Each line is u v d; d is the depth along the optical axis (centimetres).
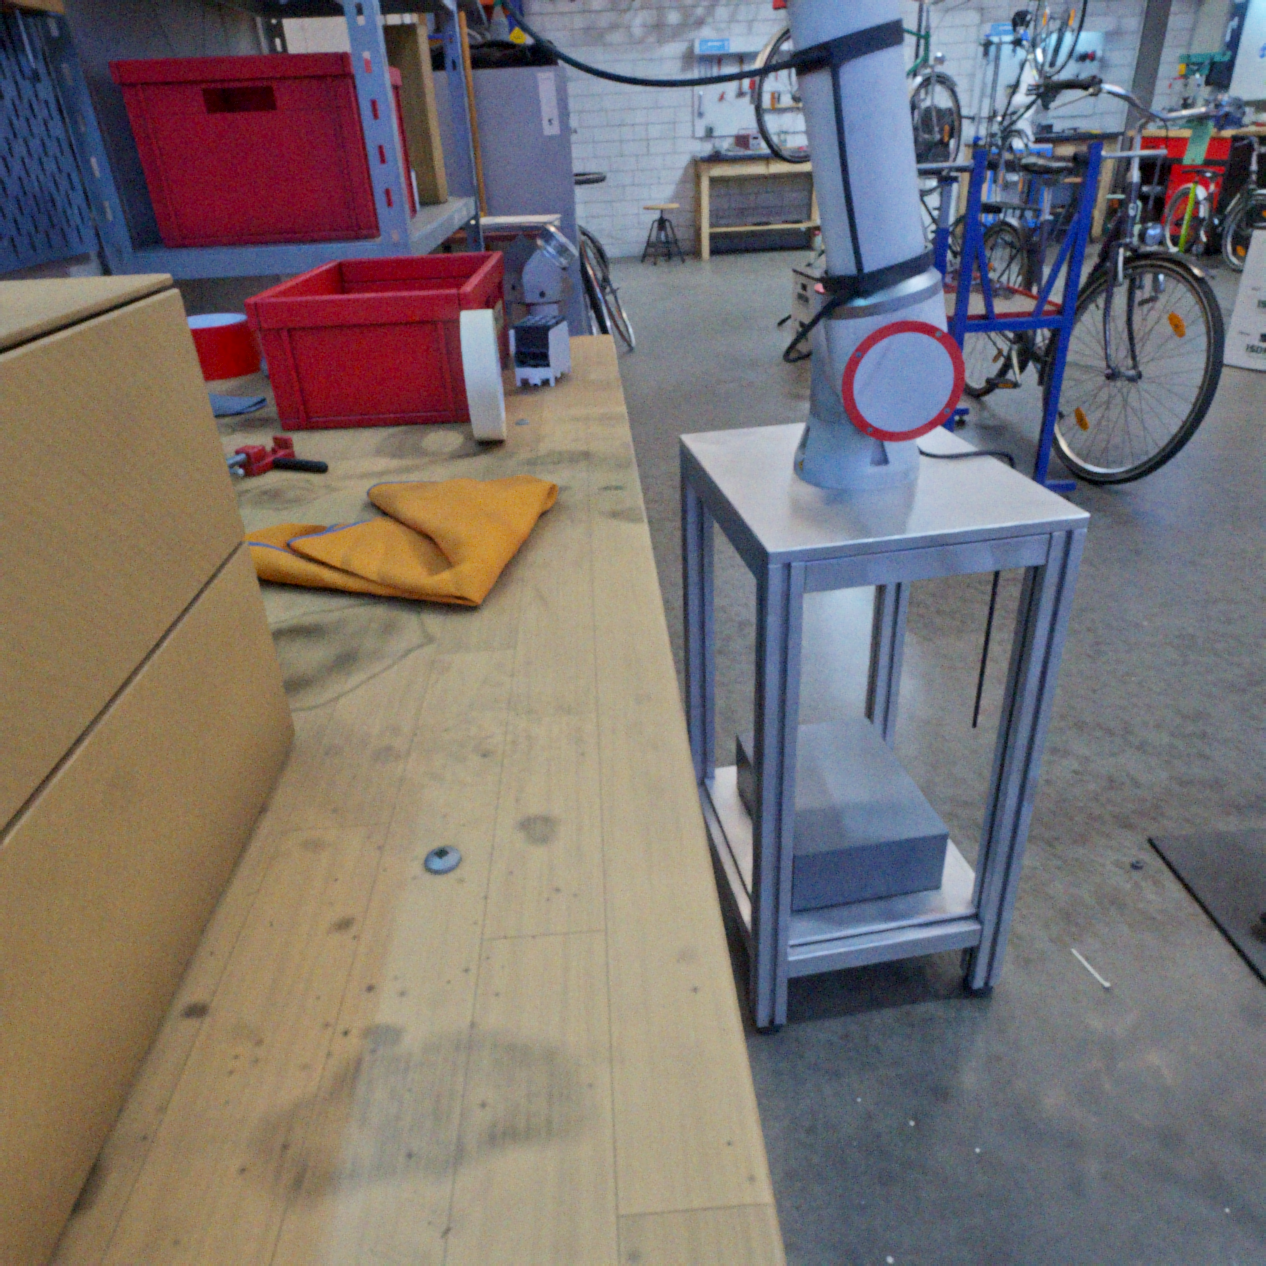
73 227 115.9
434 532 57.1
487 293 94.6
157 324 31.5
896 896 129.2
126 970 26.9
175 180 125.8
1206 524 274.7
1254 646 212.7
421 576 55.8
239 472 72.8
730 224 906.1
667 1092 26.3
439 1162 24.8
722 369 477.4
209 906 32.4
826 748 143.3
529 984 29.9
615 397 95.0
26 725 23.0
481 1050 27.8
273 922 32.8
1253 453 327.1
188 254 124.9
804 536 96.7
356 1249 23.0
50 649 24.2
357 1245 23.1
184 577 32.0
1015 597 239.3
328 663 48.9
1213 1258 101.4
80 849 24.9
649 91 850.4
